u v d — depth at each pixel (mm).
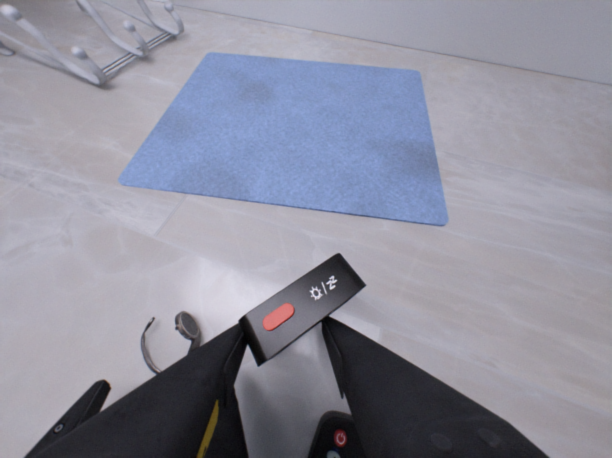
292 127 323
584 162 302
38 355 187
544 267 229
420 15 404
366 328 200
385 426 60
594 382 182
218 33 470
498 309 209
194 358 98
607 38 351
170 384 79
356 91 369
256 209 259
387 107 349
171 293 212
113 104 350
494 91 380
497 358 190
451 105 359
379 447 58
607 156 308
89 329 197
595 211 263
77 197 264
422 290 216
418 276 223
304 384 179
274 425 167
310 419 169
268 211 258
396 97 362
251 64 405
